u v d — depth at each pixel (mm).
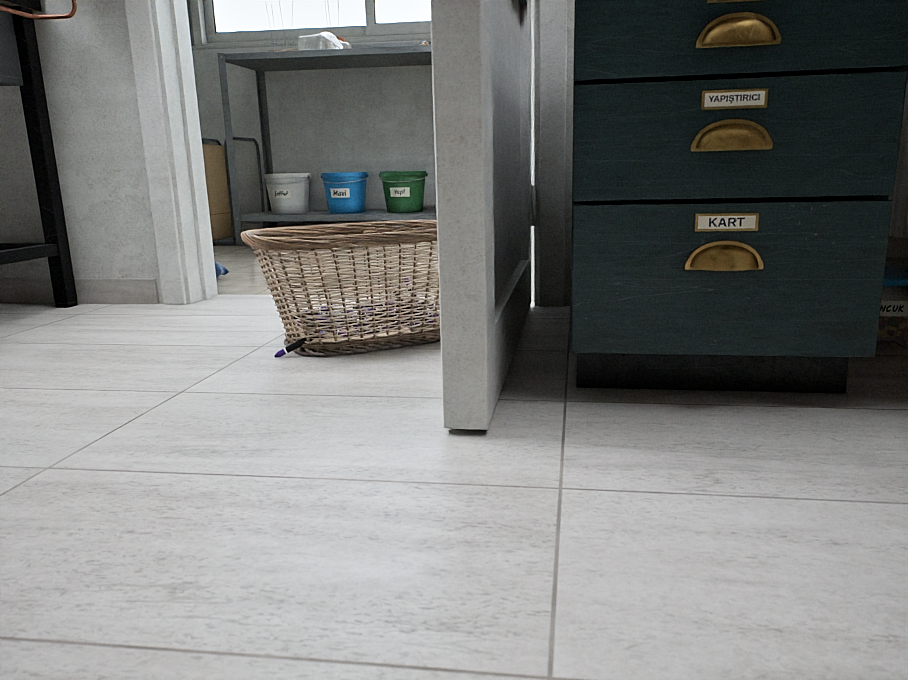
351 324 1390
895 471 831
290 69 3664
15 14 1794
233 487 825
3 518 765
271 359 1381
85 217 1968
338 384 1211
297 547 691
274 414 1069
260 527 731
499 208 1233
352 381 1226
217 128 3847
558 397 1118
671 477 826
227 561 669
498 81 1192
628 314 1056
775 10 939
